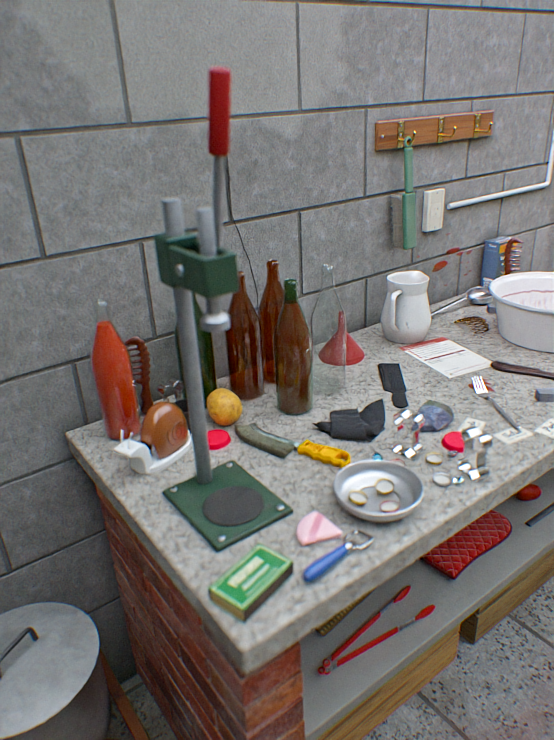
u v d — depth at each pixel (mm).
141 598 1304
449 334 1645
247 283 1417
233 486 1035
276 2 1226
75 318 1190
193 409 981
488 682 1555
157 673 1406
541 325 1466
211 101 726
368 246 1620
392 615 1355
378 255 1655
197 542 931
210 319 827
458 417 1240
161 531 958
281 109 1317
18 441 1203
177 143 1198
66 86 1042
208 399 1249
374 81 1447
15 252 1080
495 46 1662
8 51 973
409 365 1477
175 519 983
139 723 1191
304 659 1261
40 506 1281
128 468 1124
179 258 820
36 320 1144
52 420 1232
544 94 1874
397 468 1032
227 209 1317
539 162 1973
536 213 2062
